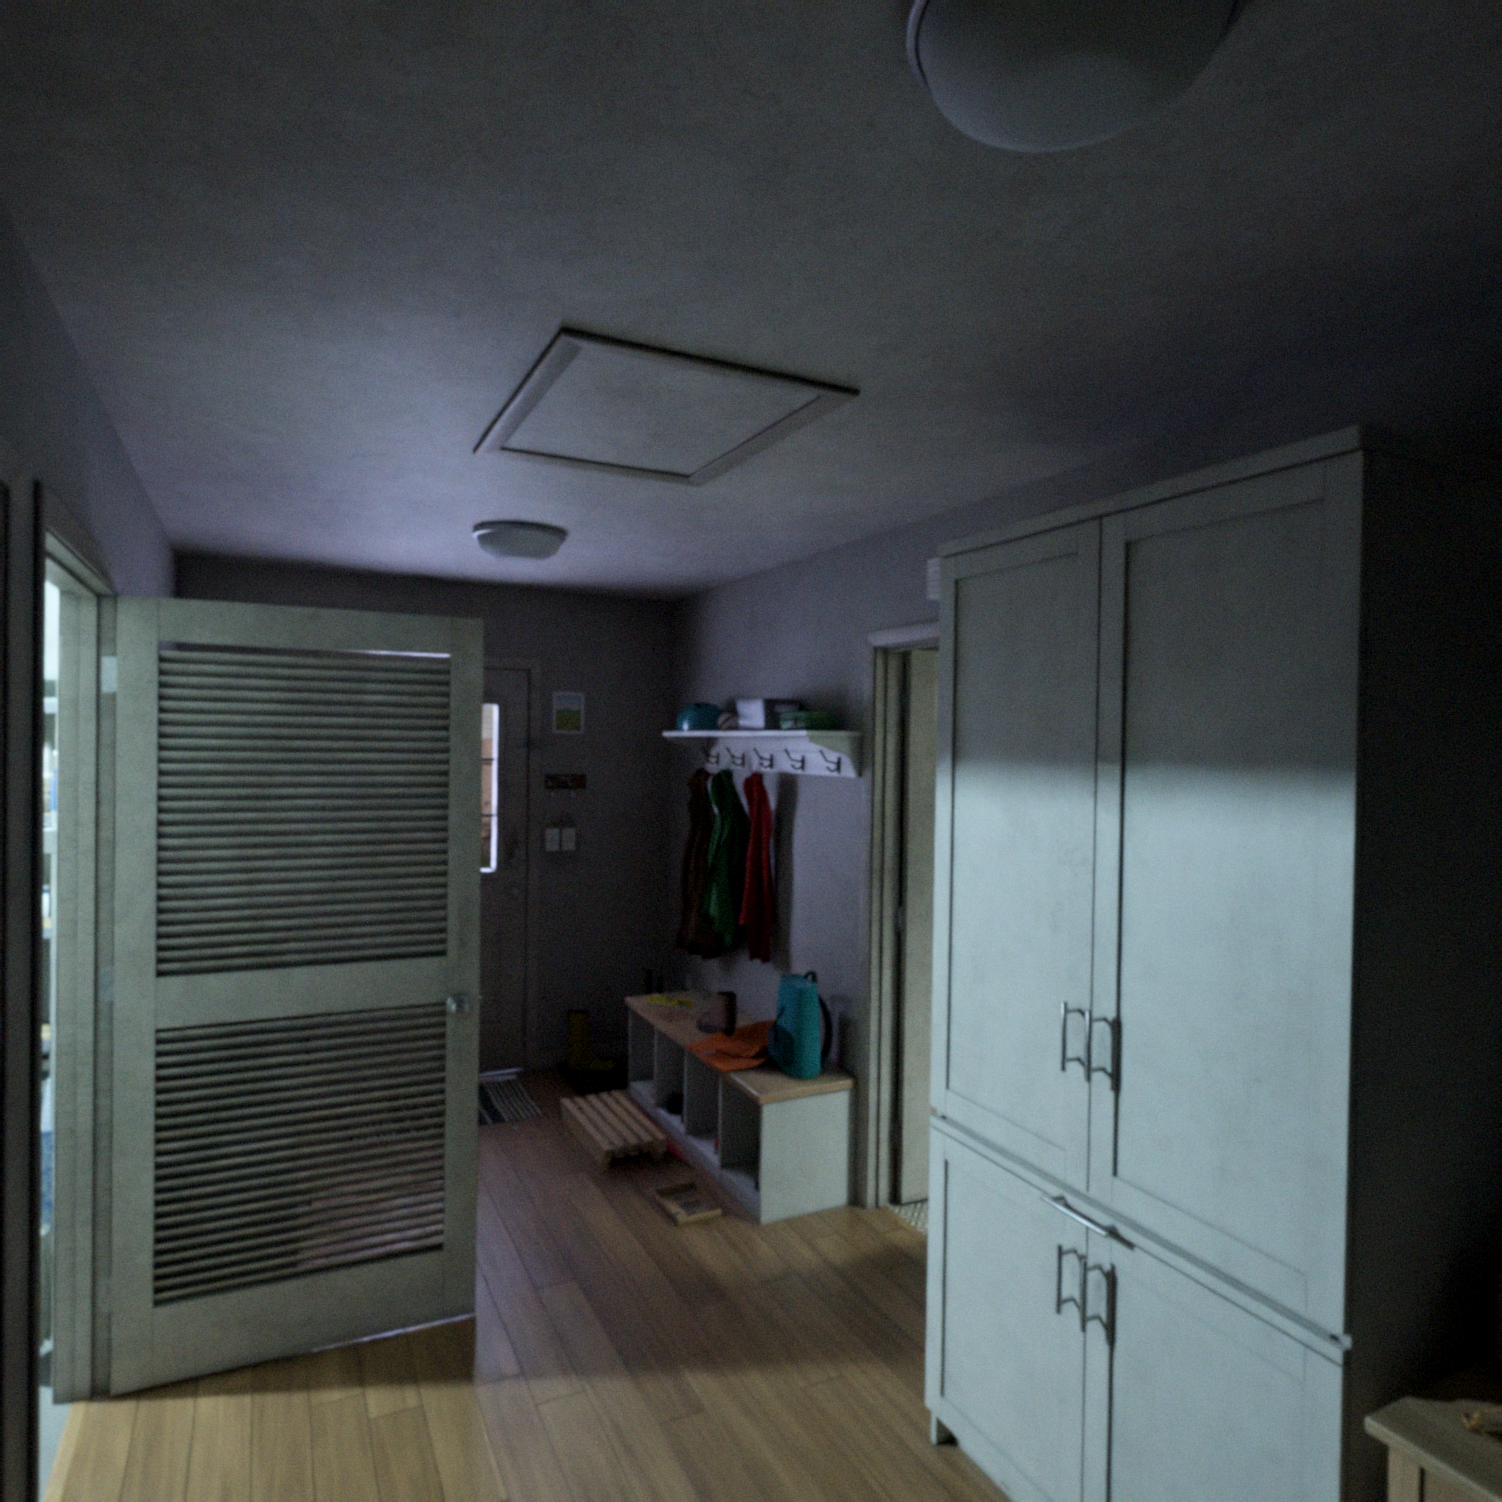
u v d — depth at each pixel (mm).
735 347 1843
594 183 1307
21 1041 1458
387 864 2689
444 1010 2754
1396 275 1525
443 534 3581
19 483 1428
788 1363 2607
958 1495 2158
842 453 2505
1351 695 1420
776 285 1590
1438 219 1363
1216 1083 1624
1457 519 1520
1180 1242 1676
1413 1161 1496
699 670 4866
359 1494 2134
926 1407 2443
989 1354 2124
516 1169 3756
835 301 1645
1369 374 1914
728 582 4559
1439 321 1685
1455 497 1516
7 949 1409
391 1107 2703
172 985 2459
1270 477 1538
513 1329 2739
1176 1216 1684
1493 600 1571
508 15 1006
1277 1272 1516
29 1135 1582
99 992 2428
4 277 1384
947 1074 2257
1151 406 2126
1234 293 1593
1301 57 1049
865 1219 3404
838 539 3561
